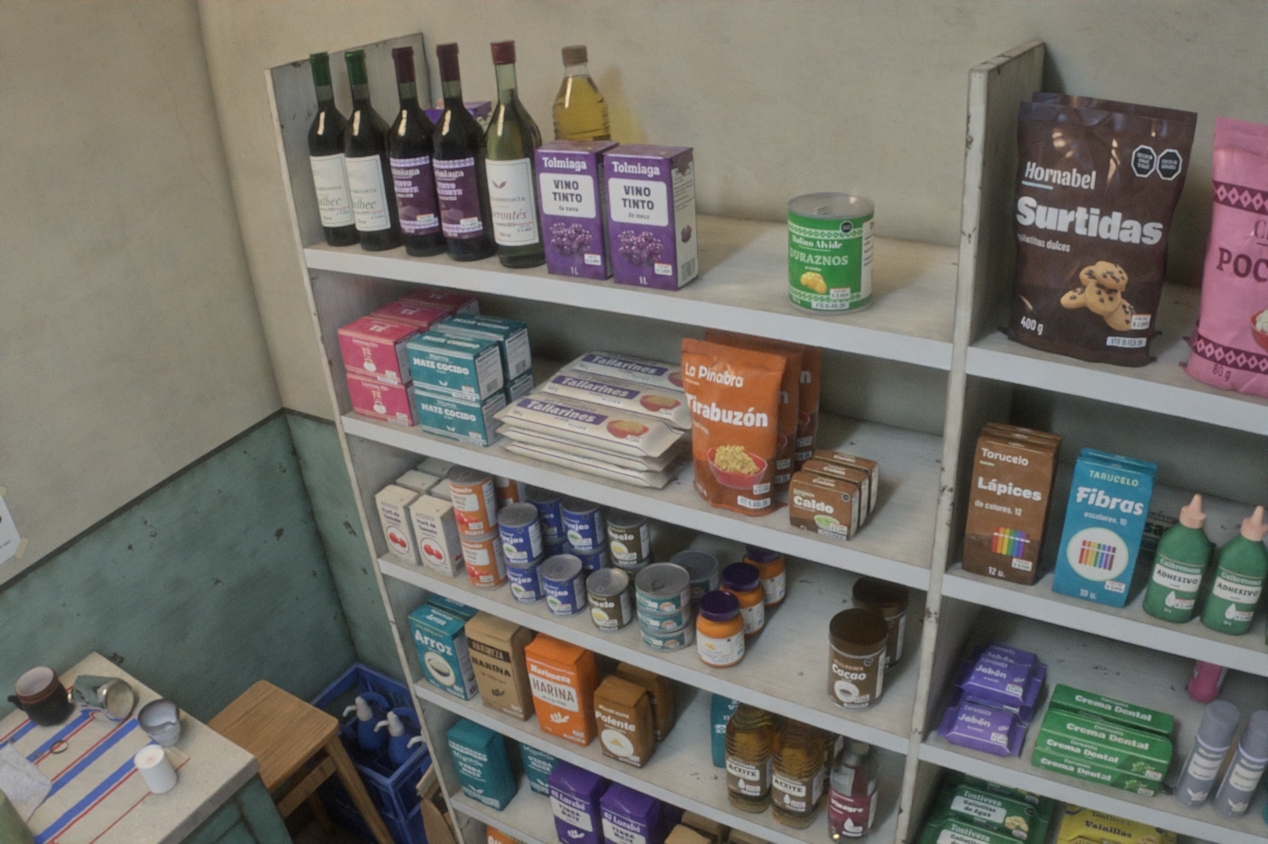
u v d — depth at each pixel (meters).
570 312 1.688
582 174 1.152
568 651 1.678
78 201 1.648
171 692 2.100
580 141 1.190
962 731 1.294
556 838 2.005
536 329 1.745
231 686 2.273
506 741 2.257
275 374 2.221
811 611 1.581
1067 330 0.962
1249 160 0.808
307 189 1.413
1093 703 1.308
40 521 1.717
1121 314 0.930
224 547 2.183
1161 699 1.352
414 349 1.445
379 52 1.466
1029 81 1.051
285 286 2.043
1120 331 0.937
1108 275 0.915
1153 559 1.154
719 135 1.388
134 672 1.993
